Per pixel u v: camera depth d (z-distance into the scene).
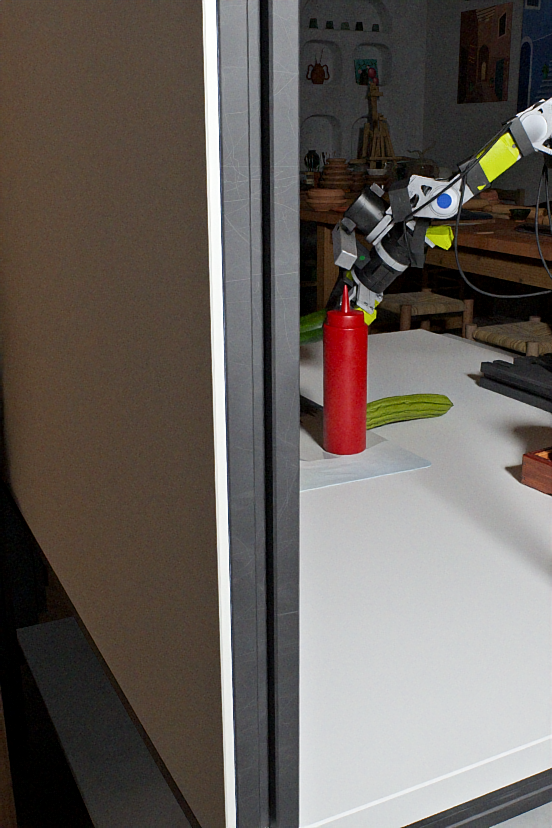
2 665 1.609
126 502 0.590
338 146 7.402
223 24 0.382
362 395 1.122
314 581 0.816
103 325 0.583
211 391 0.426
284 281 0.425
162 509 0.521
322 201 4.194
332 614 0.759
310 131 7.382
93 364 0.620
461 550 0.876
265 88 0.403
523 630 0.732
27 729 1.734
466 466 1.100
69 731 1.358
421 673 0.674
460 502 0.991
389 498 1.004
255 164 0.414
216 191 0.399
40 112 0.665
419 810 0.561
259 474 0.457
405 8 7.278
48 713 1.403
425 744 0.594
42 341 0.766
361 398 1.122
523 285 6.551
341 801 0.543
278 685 0.485
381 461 1.115
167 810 1.195
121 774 1.264
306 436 1.210
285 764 0.502
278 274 0.423
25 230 0.771
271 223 0.416
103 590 0.685
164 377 0.486
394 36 7.299
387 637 0.723
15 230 0.811
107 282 0.562
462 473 1.077
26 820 1.497
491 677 0.668
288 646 0.481
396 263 1.290
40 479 0.862
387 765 0.574
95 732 1.356
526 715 0.623
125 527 0.601
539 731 0.605
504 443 1.181
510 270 3.124
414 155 7.660
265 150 0.411
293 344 0.436
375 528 0.927
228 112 0.392
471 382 1.477
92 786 1.240
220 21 0.381
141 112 0.463
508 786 0.609
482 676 0.669
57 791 1.566
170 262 0.453
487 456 1.134
